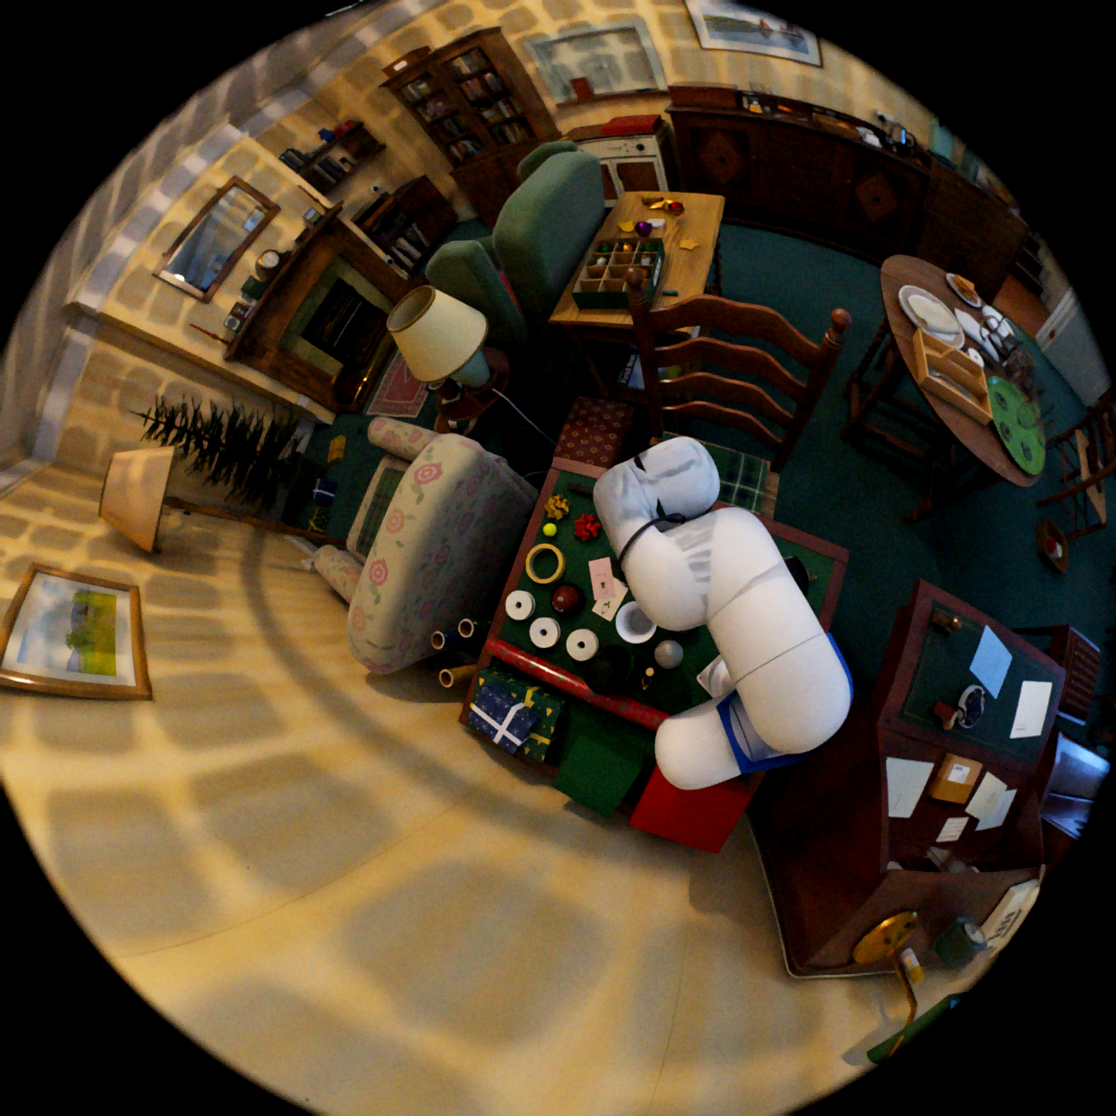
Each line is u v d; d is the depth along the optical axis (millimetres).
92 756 143
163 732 318
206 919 116
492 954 286
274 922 184
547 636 799
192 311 1023
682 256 780
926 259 682
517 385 1797
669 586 243
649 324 596
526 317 1076
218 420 1472
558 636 811
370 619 793
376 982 177
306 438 2585
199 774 313
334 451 2297
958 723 364
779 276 1298
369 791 532
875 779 385
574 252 920
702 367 1433
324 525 2266
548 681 762
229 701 521
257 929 157
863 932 187
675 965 298
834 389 1177
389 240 2023
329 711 710
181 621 628
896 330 515
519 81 700
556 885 465
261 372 1738
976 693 338
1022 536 643
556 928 364
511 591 871
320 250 1562
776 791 762
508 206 656
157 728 312
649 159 1133
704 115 648
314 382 2131
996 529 750
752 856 628
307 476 2220
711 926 389
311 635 1038
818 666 174
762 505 875
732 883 521
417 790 600
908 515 977
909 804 377
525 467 1704
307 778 475
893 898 187
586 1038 158
